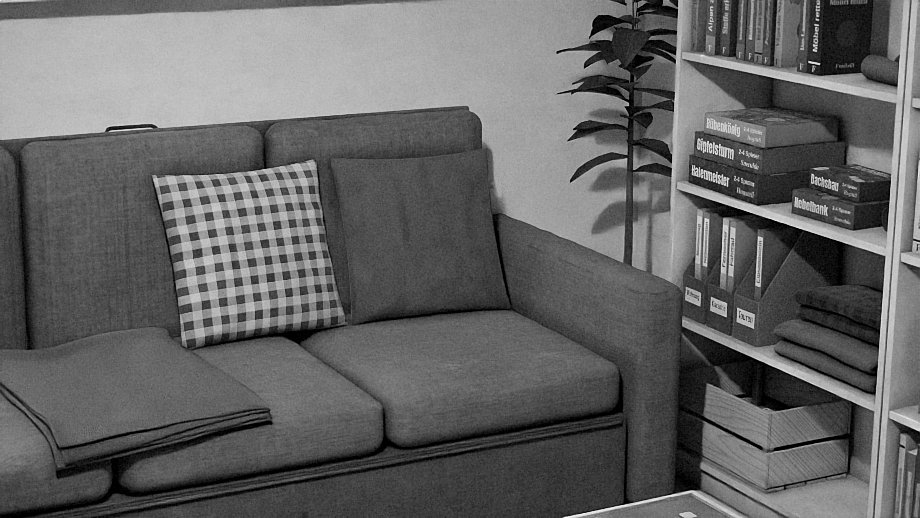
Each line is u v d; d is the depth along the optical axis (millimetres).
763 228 4103
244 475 3518
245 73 4258
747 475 4079
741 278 4079
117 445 3333
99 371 3673
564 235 4809
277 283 3967
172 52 4158
